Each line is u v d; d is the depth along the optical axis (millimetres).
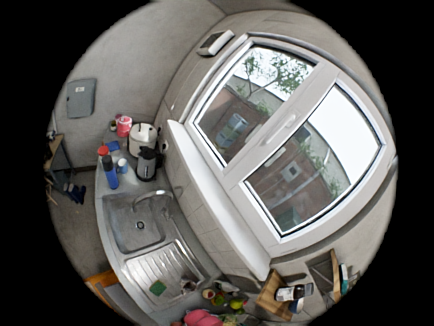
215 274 437
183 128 625
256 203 378
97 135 539
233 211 412
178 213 640
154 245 387
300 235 235
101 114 447
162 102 879
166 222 539
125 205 489
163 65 559
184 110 576
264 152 320
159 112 928
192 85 517
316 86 156
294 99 238
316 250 164
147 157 524
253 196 394
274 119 301
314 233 198
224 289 296
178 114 629
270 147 305
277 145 290
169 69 637
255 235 376
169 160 729
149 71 525
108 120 569
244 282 354
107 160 284
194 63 506
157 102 886
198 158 513
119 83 394
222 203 408
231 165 436
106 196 336
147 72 520
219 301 247
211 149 543
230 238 312
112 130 570
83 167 500
